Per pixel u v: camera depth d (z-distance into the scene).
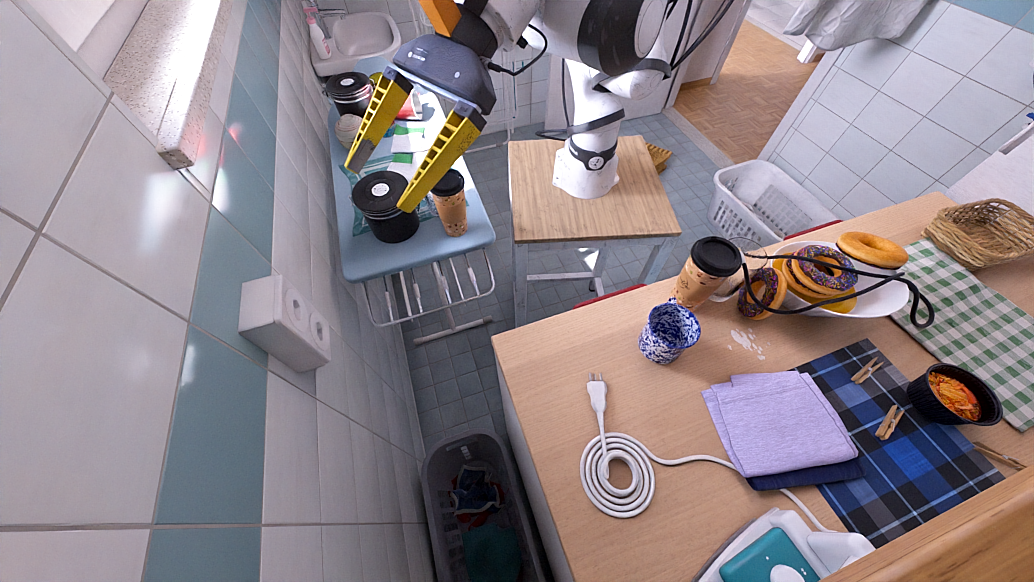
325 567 0.520
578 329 0.707
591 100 0.799
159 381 0.341
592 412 0.618
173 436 0.338
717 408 0.613
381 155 1.087
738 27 2.616
